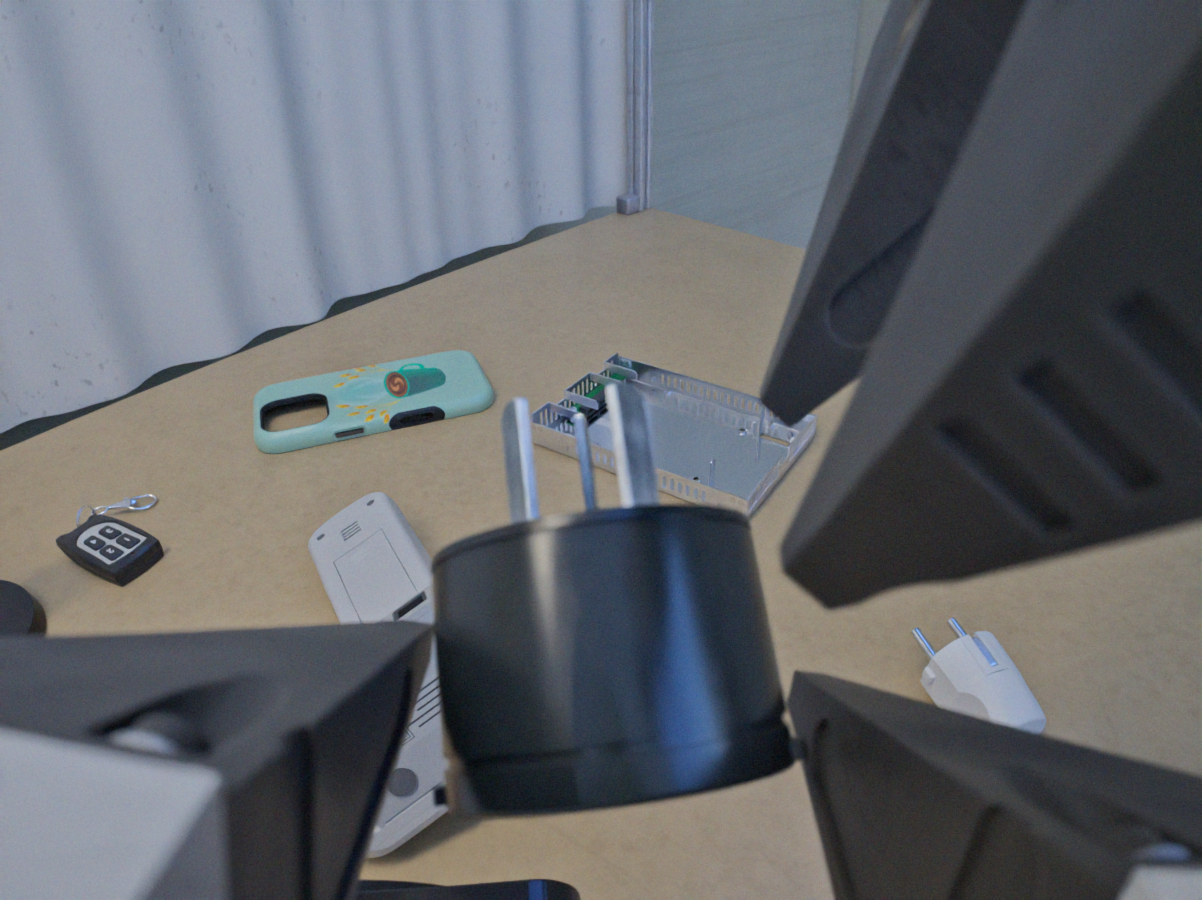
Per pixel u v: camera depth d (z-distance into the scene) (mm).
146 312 575
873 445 50
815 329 95
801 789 305
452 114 711
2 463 498
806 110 1324
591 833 292
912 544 52
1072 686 340
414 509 454
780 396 99
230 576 409
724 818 296
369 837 76
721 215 1253
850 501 52
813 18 1242
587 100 834
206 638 73
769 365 102
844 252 92
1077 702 333
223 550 426
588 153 865
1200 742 311
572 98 798
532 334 636
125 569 400
